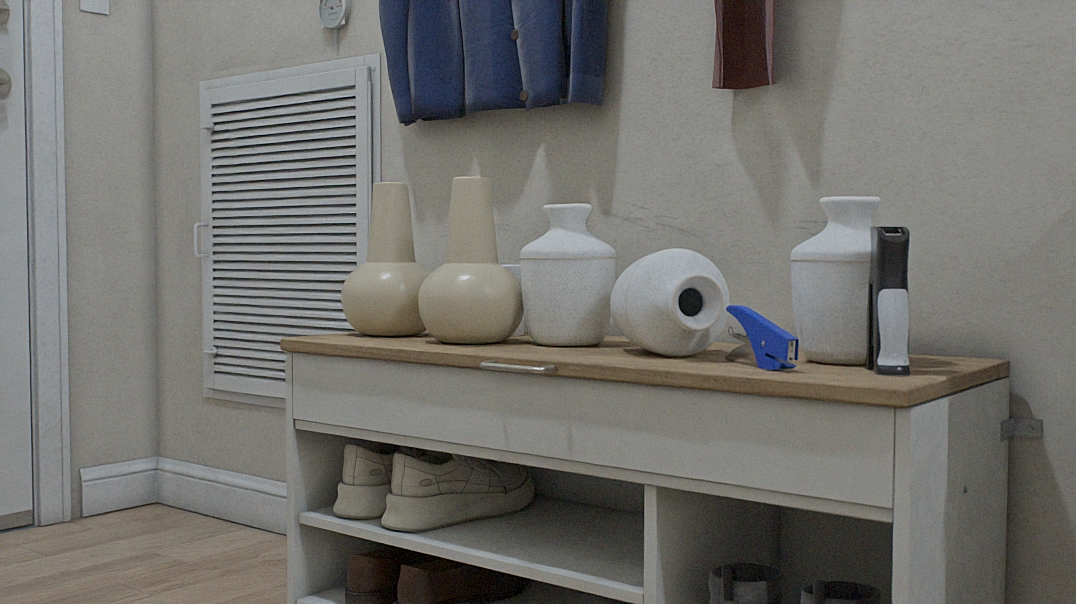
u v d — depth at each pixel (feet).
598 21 5.710
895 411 3.693
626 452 4.373
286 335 7.541
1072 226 4.457
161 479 8.518
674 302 4.382
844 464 3.808
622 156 5.804
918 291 4.856
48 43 7.765
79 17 7.999
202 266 8.146
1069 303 4.474
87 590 6.379
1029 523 4.601
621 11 5.775
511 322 5.217
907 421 3.665
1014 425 4.618
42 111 7.746
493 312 5.126
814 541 5.131
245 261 7.804
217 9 7.937
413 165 6.765
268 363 7.651
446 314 5.122
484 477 5.633
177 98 8.283
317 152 7.258
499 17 6.016
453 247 5.250
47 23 7.755
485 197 5.260
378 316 5.567
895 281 3.985
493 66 6.050
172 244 8.392
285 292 7.511
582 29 5.648
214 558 7.047
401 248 5.692
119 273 8.312
